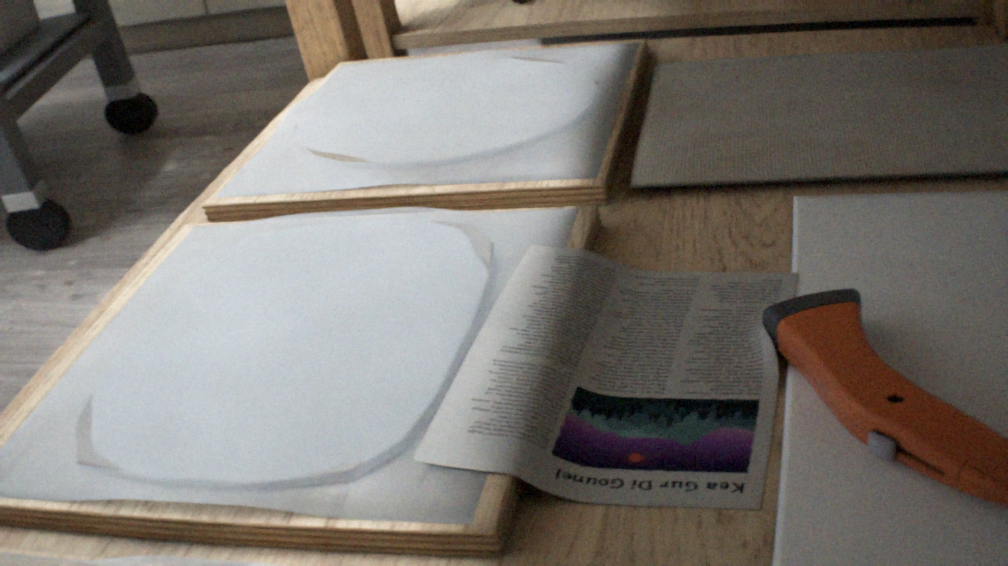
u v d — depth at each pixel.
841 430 0.506
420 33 1.162
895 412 0.476
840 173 0.721
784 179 0.726
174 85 1.766
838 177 0.718
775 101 0.842
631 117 0.876
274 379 0.575
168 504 0.505
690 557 0.452
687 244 0.685
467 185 0.767
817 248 0.655
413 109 0.893
